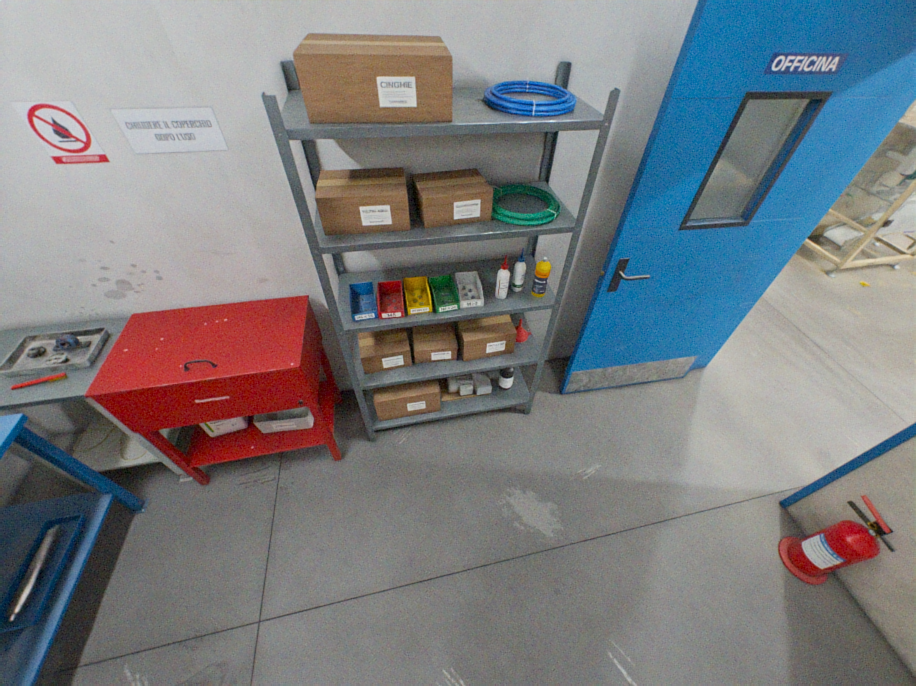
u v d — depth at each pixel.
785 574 1.830
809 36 1.204
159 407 1.506
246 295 1.801
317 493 2.008
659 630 1.657
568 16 1.296
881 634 1.679
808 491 1.907
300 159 1.431
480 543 1.871
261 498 1.979
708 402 2.524
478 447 2.230
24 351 1.561
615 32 1.360
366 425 2.086
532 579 1.773
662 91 1.546
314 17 1.156
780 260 2.049
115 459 1.871
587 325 2.041
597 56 1.403
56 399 1.426
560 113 1.177
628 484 2.110
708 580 1.799
